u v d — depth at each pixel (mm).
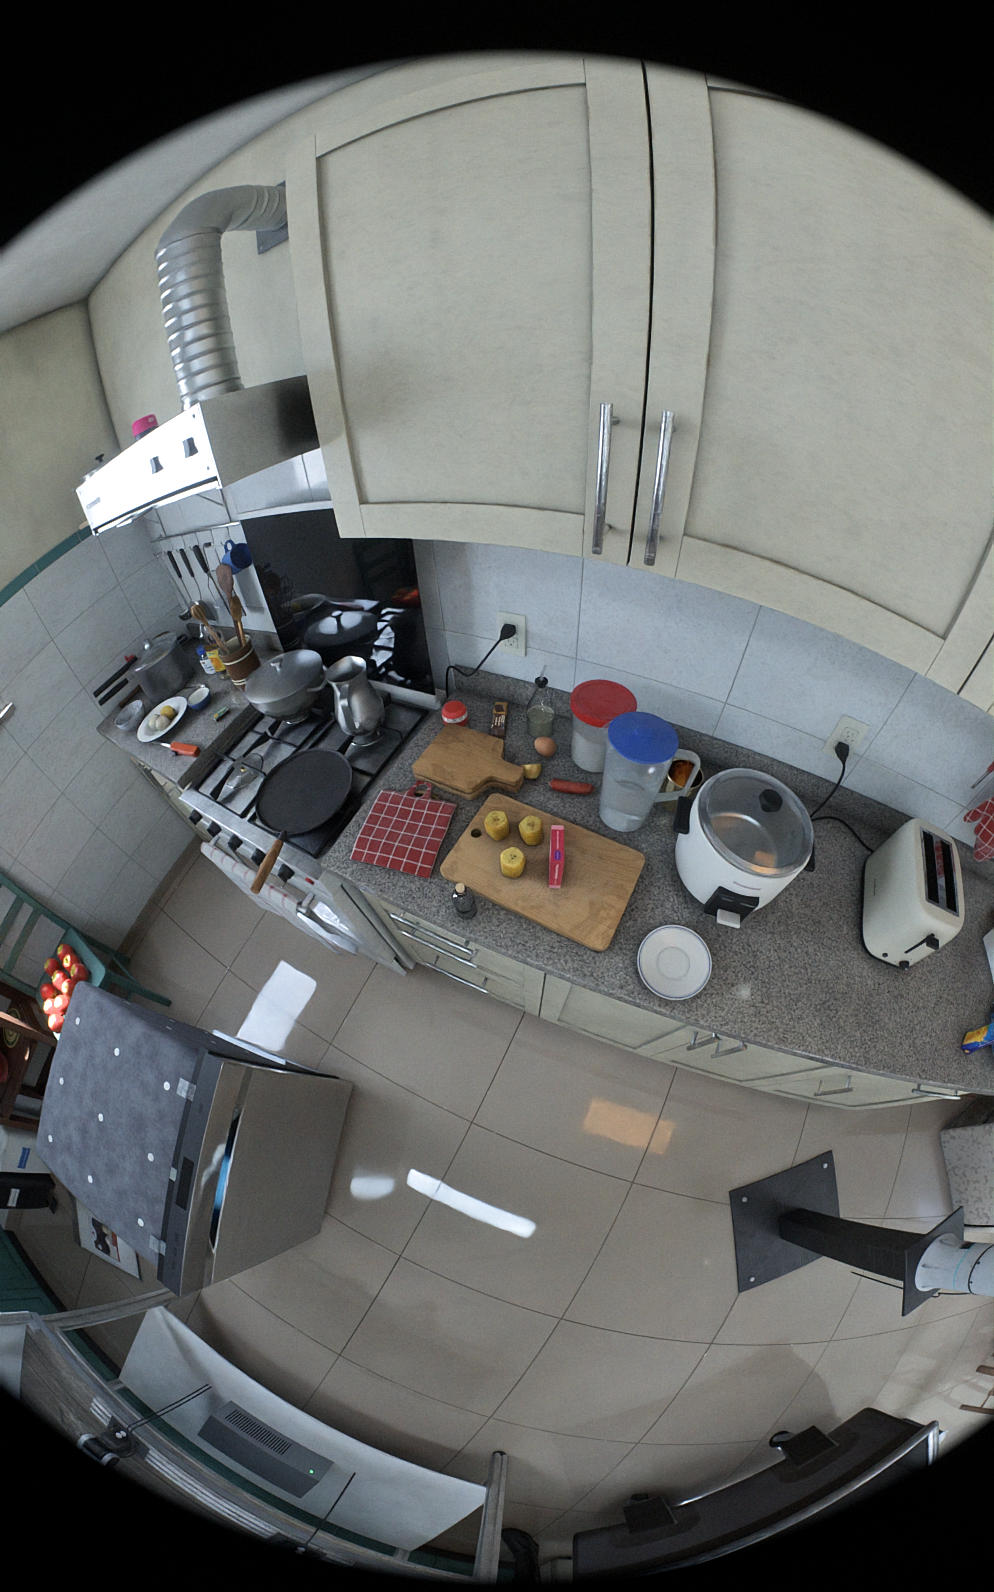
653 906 800
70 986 998
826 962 706
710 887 721
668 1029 951
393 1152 1216
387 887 836
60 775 1120
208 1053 666
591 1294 884
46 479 579
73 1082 566
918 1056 559
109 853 1436
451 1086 1366
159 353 468
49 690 973
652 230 127
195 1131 561
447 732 1017
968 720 573
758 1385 469
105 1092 574
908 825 675
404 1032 1480
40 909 1054
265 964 1617
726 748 947
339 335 293
